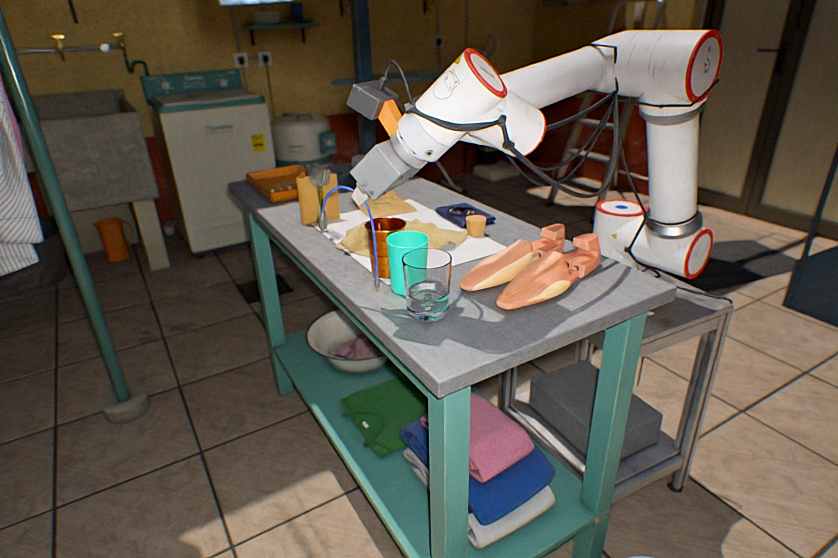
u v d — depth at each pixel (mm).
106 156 2638
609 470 1166
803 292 2373
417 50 4009
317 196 1294
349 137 3983
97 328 1766
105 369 2171
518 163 4899
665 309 1272
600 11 3898
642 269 1469
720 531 1427
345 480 1616
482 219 1198
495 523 1153
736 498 1519
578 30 4104
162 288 2814
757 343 2204
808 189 3167
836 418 1800
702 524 1448
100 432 1841
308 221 1311
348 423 1516
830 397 1896
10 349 2328
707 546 1389
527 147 799
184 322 2490
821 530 1422
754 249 3018
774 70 3151
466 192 4122
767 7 3116
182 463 1701
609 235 1282
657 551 1380
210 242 3127
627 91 1006
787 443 1702
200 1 3184
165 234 3523
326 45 3652
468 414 846
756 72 3250
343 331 1887
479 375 778
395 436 1445
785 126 3188
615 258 1298
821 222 3138
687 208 1110
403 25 3881
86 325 2494
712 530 1431
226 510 1531
